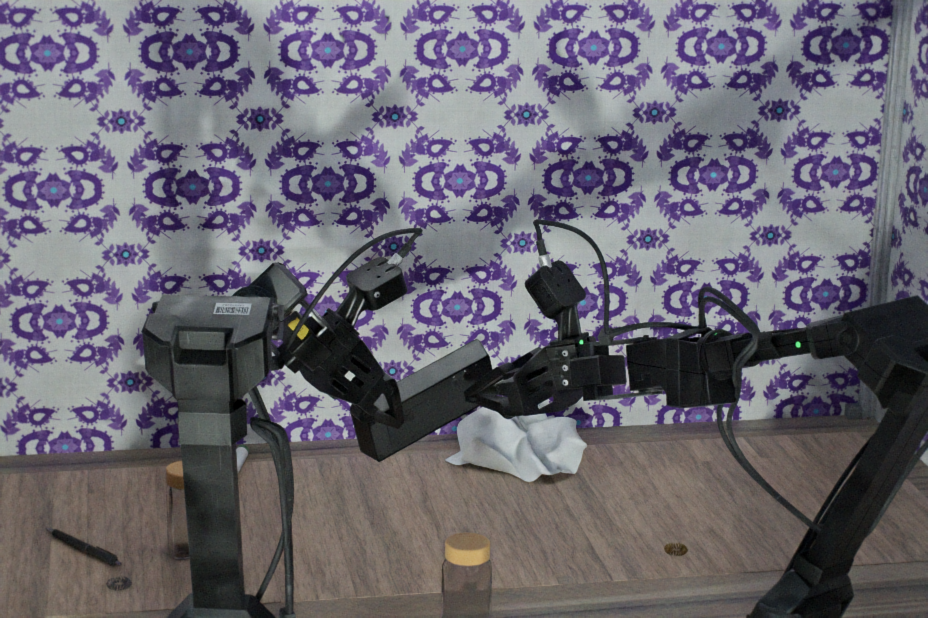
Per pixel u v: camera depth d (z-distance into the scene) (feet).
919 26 8.027
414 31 7.778
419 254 8.068
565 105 7.993
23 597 6.701
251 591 6.786
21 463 7.909
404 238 8.034
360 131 7.860
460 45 7.832
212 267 7.915
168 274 7.888
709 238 8.296
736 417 8.581
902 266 8.287
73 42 7.534
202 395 4.765
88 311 7.871
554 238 8.161
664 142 8.125
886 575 7.037
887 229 8.377
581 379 5.897
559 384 6.037
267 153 7.814
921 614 6.731
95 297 7.859
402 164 7.936
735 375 5.474
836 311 8.517
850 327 4.974
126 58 7.591
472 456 7.910
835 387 8.630
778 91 8.153
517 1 7.821
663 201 8.204
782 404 8.605
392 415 6.285
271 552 7.108
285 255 7.958
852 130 8.271
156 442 8.097
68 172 7.684
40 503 7.504
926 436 8.102
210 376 4.735
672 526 7.419
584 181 8.109
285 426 8.186
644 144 8.111
